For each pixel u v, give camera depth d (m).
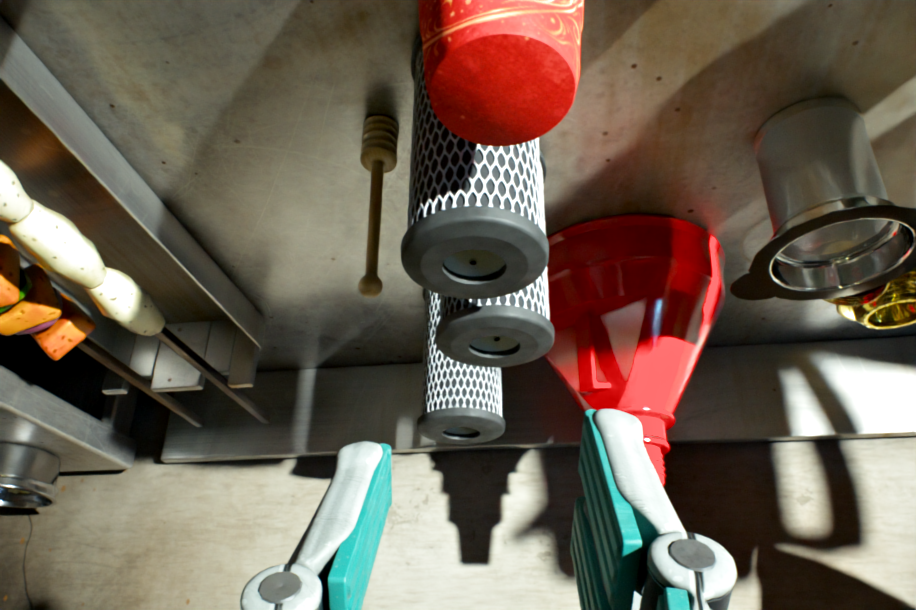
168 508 0.676
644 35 0.338
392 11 0.327
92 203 0.454
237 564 0.641
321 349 0.660
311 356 0.675
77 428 0.603
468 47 0.211
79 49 0.348
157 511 0.676
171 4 0.325
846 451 0.604
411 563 0.617
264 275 0.540
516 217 0.273
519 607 0.588
